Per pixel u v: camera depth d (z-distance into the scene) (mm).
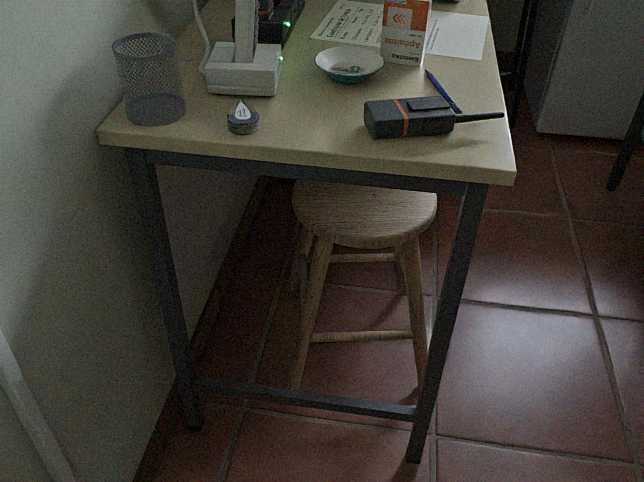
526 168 2083
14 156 643
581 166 2100
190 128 792
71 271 790
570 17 1919
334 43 1022
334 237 1093
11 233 653
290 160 770
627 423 1311
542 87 2172
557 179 2038
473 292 1610
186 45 1002
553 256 1729
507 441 1269
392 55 955
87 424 887
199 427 1264
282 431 1276
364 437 1270
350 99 865
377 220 1120
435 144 774
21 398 678
